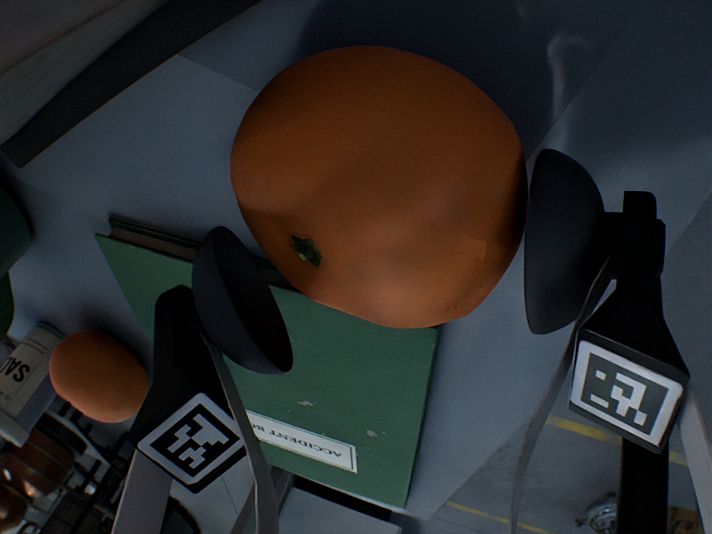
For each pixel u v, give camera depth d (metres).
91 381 0.277
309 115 0.093
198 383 0.098
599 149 0.118
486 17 0.106
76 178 0.202
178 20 0.117
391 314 0.109
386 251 0.096
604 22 0.097
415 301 0.103
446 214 0.090
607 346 0.075
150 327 0.249
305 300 0.183
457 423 0.235
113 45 0.128
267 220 0.109
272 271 0.193
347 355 0.200
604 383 0.080
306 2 0.117
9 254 0.233
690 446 0.069
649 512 0.329
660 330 0.071
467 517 2.454
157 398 0.097
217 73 0.141
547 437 1.636
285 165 0.096
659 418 0.074
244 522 2.301
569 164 0.096
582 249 0.090
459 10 0.107
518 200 0.099
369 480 0.298
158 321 0.114
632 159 0.116
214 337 0.112
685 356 1.159
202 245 0.116
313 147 0.092
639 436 0.080
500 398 0.208
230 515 4.670
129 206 0.202
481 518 2.405
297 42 0.126
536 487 1.947
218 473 0.106
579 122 0.115
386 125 0.089
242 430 0.096
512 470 1.897
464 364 0.199
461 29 0.110
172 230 0.203
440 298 0.102
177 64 0.143
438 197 0.089
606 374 0.078
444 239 0.092
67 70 0.109
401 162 0.088
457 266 0.097
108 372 0.283
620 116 0.110
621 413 0.080
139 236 0.208
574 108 0.113
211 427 0.101
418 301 0.103
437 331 0.171
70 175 0.202
